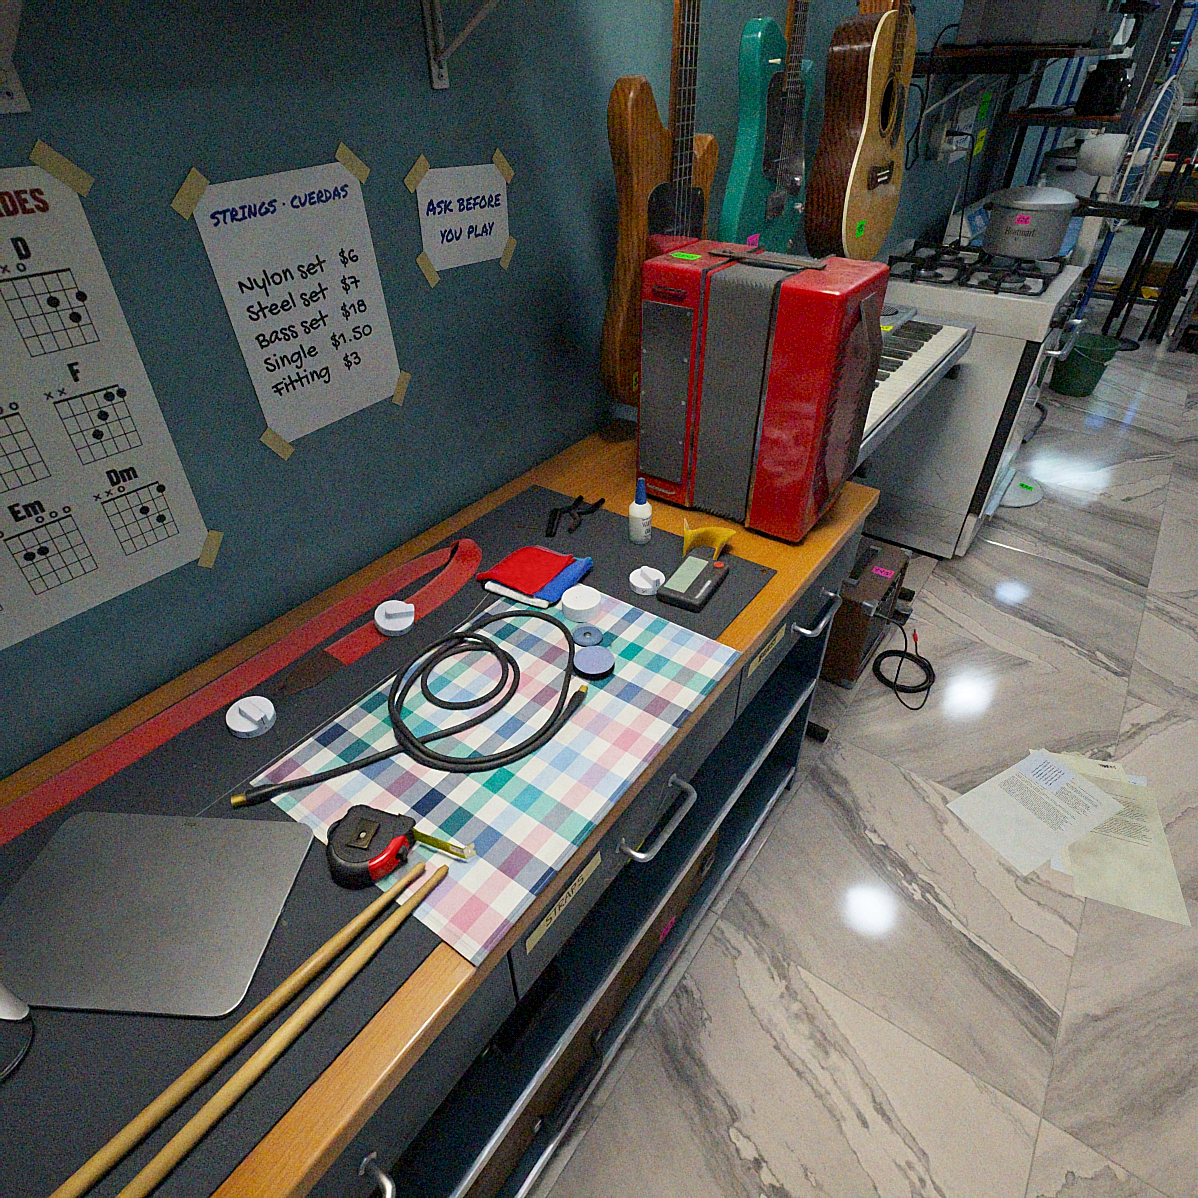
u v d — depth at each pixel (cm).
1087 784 171.0
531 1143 108.6
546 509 117.8
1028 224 205.6
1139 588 232.8
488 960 60.5
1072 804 166.5
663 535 111.2
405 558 107.5
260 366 83.0
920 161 249.1
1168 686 197.2
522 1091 89.7
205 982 57.5
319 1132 50.4
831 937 142.4
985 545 253.7
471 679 85.9
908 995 133.6
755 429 102.8
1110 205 200.0
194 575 85.6
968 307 201.4
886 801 168.0
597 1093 121.5
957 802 167.5
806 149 175.8
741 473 107.6
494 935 61.0
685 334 100.6
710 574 99.7
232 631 92.5
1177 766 175.3
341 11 76.6
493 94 96.0
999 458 218.1
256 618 94.8
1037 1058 125.1
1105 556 247.5
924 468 231.5
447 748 77.4
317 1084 52.7
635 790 75.4
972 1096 120.6
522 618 95.1
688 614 95.6
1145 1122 117.5
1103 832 160.5
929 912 146.4
